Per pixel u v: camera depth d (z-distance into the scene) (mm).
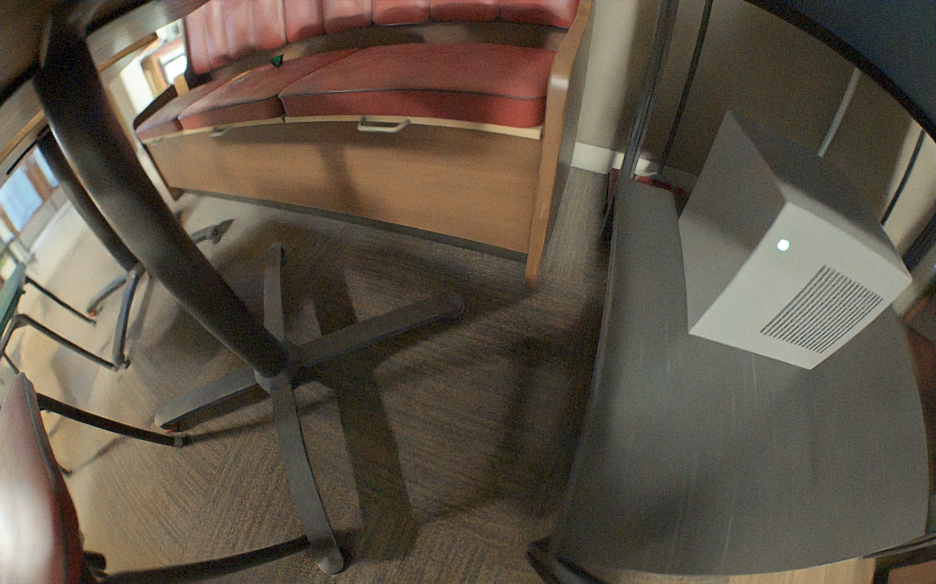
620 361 408
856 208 241
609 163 1029
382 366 654
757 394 361
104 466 419
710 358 402
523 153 521
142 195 223
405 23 688
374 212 772
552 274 794
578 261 819
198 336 690
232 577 359
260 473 503
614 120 906
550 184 530
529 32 665
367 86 473
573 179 1043
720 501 283
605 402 376
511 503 494
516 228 664
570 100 459
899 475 196
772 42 472
